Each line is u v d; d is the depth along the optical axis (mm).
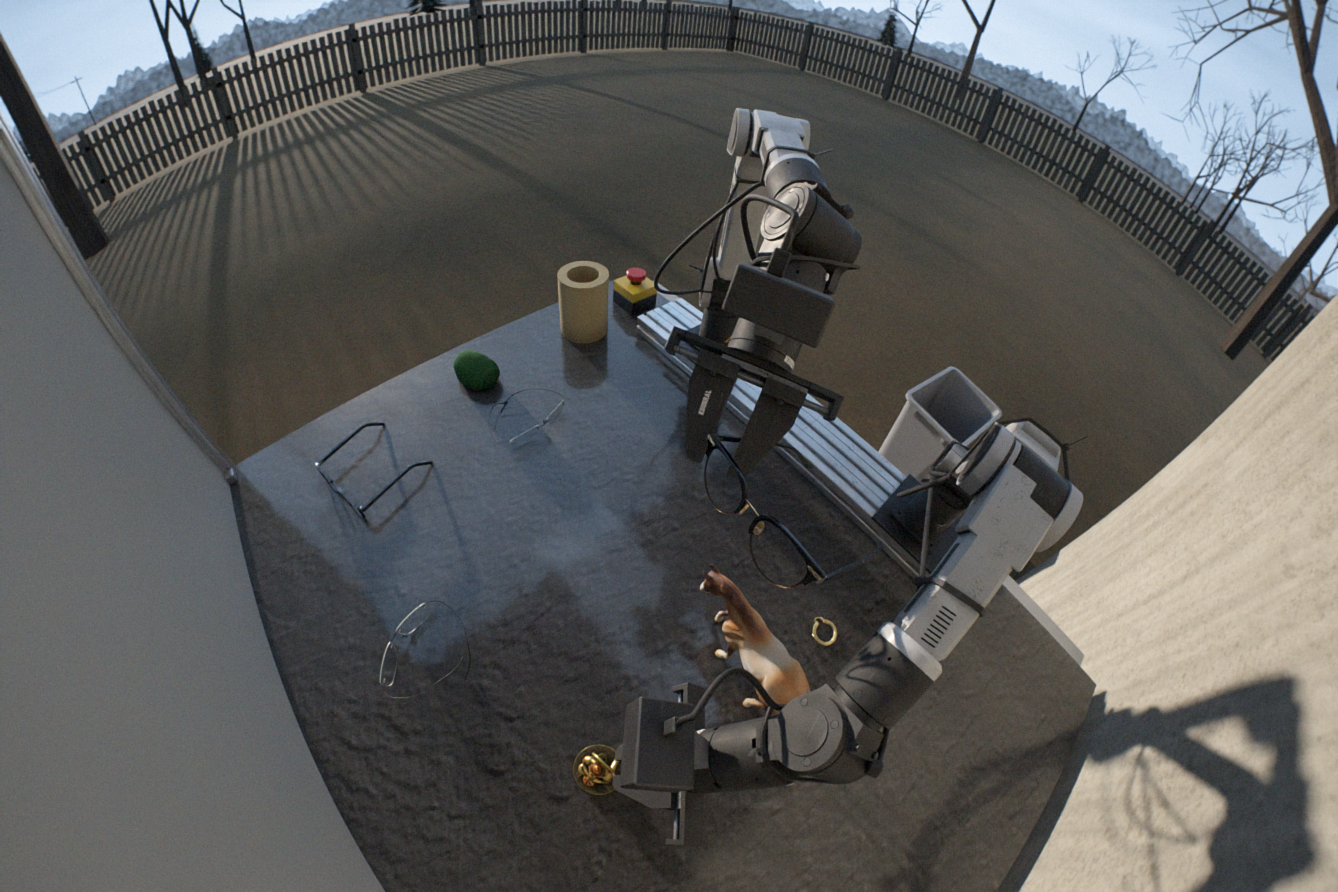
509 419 788
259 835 259
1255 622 285
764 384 358
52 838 89
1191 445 693
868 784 469
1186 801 233
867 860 409
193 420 576
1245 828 149
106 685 197
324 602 570
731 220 641
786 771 305
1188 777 252
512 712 514
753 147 475
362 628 556
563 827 436
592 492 711
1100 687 550
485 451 745
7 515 159
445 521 664
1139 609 584
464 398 811
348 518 652
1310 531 250
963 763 474
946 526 601
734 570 647
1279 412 397
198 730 278
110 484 314
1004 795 439
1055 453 322
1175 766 282
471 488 702
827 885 394
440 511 674
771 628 597
